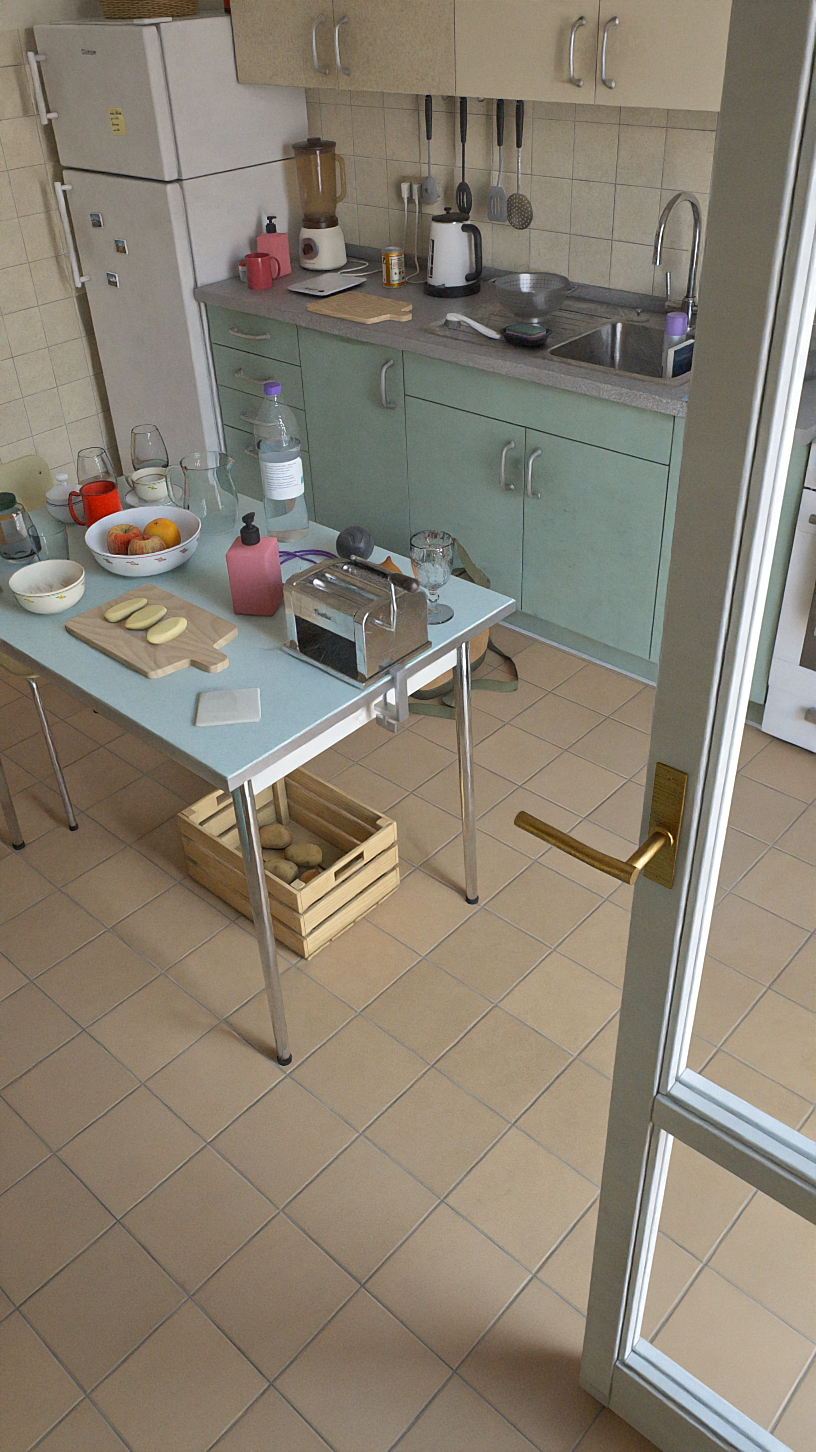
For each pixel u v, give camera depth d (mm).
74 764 2994
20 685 3330
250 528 1974
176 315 3706
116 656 1927
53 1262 1857
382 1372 1693
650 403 2648
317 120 3759
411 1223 1887
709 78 2492
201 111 3428
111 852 2696
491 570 3337
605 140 3088
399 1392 1669
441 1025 2227
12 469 2673
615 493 2890
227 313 3629
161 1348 1735
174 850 2692
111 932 2476
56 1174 1990
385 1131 2034
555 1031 2203
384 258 3490
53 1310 1791
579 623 3190
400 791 2842
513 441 3046
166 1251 1864
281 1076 2143
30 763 3006
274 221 3786
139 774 2946
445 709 3096
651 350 3100
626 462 2822
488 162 3377
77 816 2814
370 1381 1683
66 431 4311
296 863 2581
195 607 2048
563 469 2971
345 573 1882
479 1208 1904
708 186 2950
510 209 3331
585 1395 1655
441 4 2863
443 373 3107
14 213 3844
